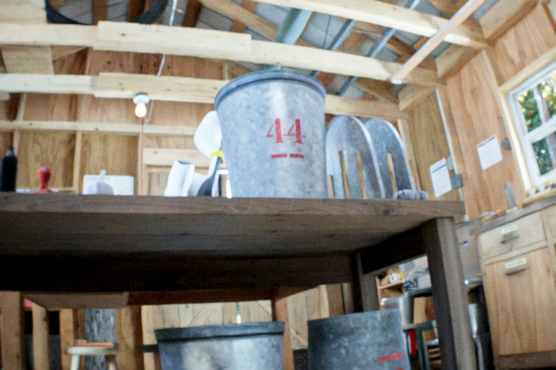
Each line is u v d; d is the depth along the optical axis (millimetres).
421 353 2886
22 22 2540
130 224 893
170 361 880
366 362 969
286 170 1021
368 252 1419
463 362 997
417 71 3646
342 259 1480
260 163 1028
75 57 4202
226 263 1339
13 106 3817
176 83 3476
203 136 1907
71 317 2862
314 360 1036
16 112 3813
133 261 1242
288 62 3221
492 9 3135
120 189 3975
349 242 1289
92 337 2903
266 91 1062
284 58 3185
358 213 999
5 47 2732
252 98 1064
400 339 1034
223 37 3014
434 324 2819
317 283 1422
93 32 2719
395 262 1279
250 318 4043
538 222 2092
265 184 1015
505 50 3089
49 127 3810
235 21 4248
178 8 4372
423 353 2892
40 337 1643
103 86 3247
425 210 1070
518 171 2909
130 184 4024
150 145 4212
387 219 1069
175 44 2864
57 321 3415
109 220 852
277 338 940
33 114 3872
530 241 2137
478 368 3073
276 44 3202
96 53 4300
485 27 3224
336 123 1375
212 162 1867
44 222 823
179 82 3488
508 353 2215
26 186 3658
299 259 1426
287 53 3210
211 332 855
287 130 1044
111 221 860
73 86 3197
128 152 4112
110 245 1053
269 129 1039
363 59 3461
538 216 2093
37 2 2404
